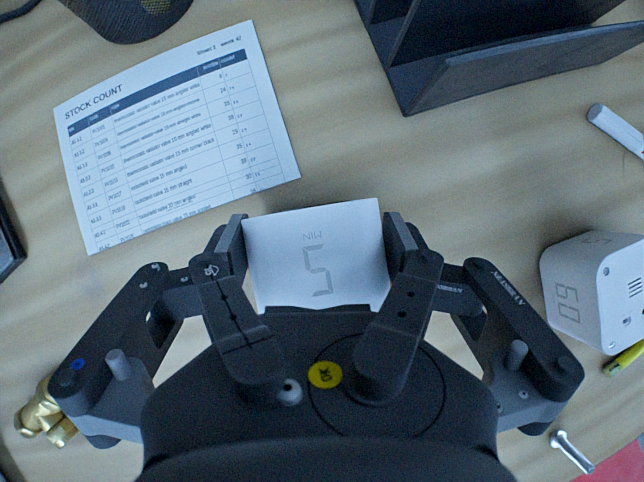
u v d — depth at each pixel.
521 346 0.079
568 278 0.170
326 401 0.068
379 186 0.191
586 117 0.192
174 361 0.196
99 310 0.191
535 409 0.072
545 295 0.198
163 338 0.105
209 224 0.189
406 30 0.135
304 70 0.183
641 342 0.203
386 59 0.179
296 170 0.186
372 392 0.066
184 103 0.180
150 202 0.184
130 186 0.183
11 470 0.200
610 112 0.177
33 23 0.169
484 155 0.192
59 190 0.182
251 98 0.181
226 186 0.185
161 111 0.179
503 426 0.073
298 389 0.068
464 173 0.193
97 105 0.177
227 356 0.067
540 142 0.193
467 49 0.180
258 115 0.182
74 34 0.172
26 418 0.172
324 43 0.182
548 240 0.199
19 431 0.169
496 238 0.197
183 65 0.177
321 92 0.185
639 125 0.195
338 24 0.181
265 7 0.178
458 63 0.115
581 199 0.197
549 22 0.164
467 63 0.117
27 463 0.200
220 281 0.094
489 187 0.194
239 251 0.134
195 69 0.178
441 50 0.173
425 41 0.154
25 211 0.182
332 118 0.187
